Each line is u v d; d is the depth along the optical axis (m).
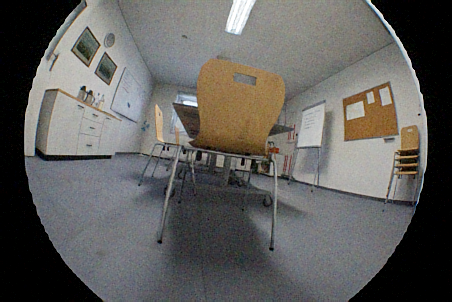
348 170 1.984
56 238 0.127
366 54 1.478
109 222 0.461
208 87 0.579
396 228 0.324
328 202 1.426
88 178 0.854
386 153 1.250
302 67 2.678
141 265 0.298
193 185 1.088
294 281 0.298
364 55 1.534
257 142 0.638
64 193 0.446
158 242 0.459
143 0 1.295
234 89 0.591
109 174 1.194
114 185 0.952
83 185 0.688
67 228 0.240
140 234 0.476
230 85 0.586
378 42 1.012
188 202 1.057
